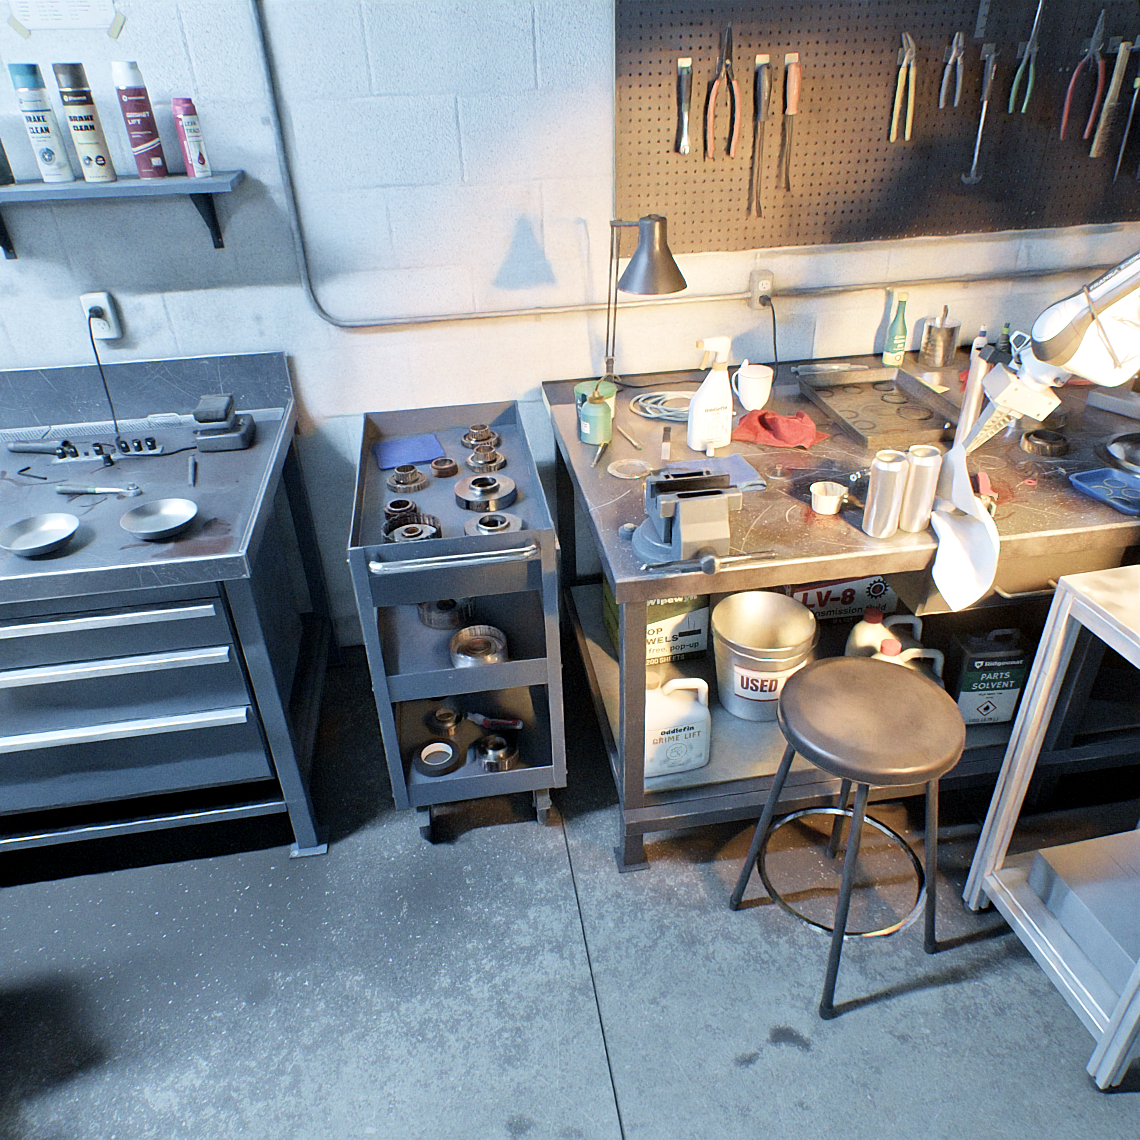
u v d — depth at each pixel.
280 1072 1.766
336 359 2.480
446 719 2.384
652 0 2.138
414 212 2.315
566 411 2.409
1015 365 1.599
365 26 2.093
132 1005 1.899
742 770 2.156
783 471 2.042
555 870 2.163
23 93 1.963
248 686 1.964
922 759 1.541
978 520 1.808
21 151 2.116
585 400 2.246
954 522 1.769
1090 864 1.831
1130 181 2.556
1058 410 2.213
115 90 2.082
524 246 2.402
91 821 2.109
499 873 2.160
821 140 2.363
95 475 2.115
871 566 1.738
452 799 2.181
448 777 2.251
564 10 2.137
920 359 2.653
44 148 2.020
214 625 1.857
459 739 2.371
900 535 1.774
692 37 2.191
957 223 2.559
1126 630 1.451
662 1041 1.793
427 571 1.880
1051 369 1.510
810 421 2.151
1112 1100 1.678
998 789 1.848
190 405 2.460
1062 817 2.261
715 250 2.469
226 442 2.200
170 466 2.148
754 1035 1.799
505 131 2.251
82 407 2.418
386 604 1.906
